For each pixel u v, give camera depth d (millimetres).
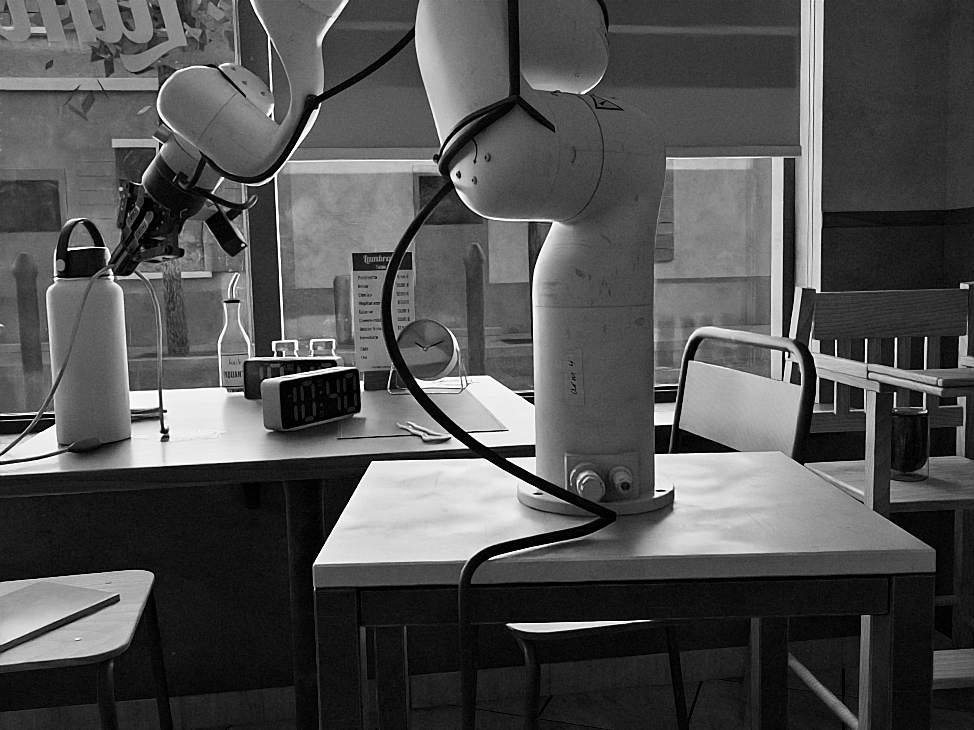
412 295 1651
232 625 1954
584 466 689
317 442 1150
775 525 658
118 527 1900
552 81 719
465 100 653
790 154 2054
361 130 1920
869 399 1506
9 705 1902
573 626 1297
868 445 1501
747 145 2046
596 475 670
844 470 1738
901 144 2076
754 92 2037
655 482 752
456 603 600
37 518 1874
